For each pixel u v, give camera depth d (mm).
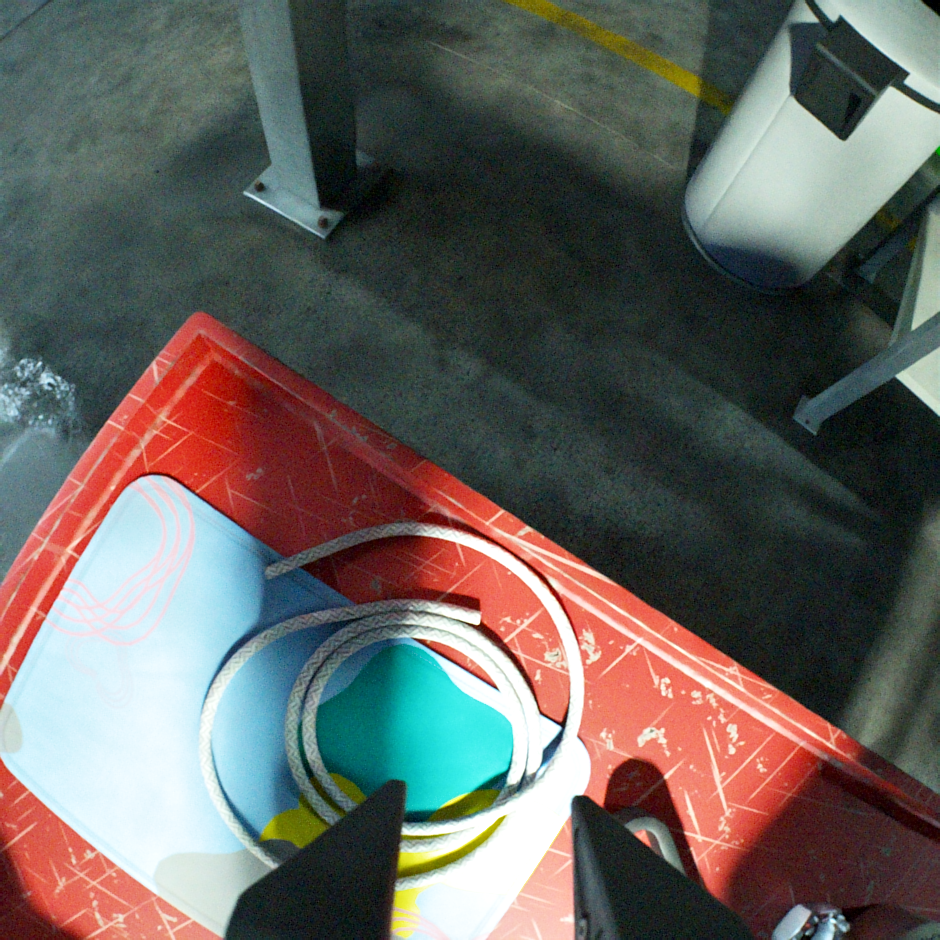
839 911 324
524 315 1243
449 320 1226
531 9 1479
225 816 325
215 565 365
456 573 380
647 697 373
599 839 127
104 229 1212
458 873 337
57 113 1286
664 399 1229
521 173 1325
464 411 1186
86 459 346
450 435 1173
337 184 1237
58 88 1309
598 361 1235
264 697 351
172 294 1189
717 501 1192
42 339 1143
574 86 1410
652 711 371
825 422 1256
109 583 356
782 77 865
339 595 369
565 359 1229
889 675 1143
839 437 1252
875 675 1140
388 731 353
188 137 1284
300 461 387
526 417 1194
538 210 1305
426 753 352
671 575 1151
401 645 365
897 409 1286
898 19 673
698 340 1268
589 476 1179
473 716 360
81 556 359
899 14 679
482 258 1265
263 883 99
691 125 1417
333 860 110
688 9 1559
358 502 384
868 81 656
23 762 321
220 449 384
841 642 1150
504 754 356
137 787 329
